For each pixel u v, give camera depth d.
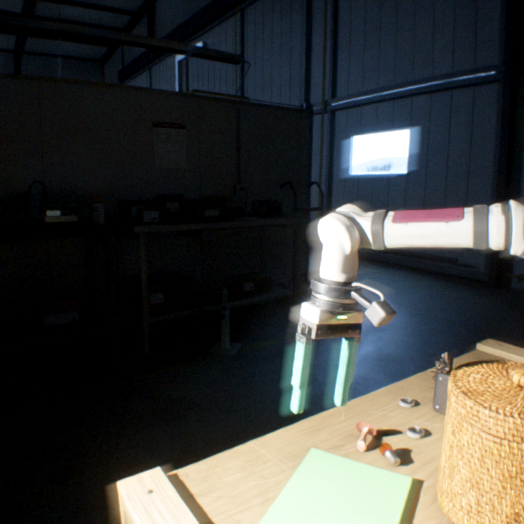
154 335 3.291
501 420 0.486
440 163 5.525
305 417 2.157
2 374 2.576
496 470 0.496
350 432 0.787
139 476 0.635
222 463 0.697
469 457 0.525
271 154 4.002
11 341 2.478
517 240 0.453
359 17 6.410
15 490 1.574
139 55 13.847
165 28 12.496
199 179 3.612
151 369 2.697
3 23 2.312
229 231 3.079
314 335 0.542
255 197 3.966
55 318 2.753
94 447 1.887
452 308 4.064
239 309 3.965
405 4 5.710
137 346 3.072
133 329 3.425
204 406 2.256
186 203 3.115
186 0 11.195
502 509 0.496
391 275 5.503
